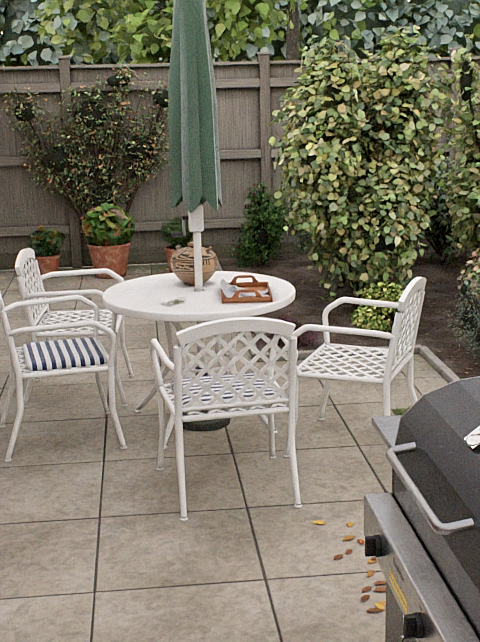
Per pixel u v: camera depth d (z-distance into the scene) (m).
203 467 4.623
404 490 2.336
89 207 9.047
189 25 4.637
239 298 4.751
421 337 6.593
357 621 3.329
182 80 4.693
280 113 6.799
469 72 7.251
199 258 4.978
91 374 6.052
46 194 9.124
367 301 4.953
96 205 8.997
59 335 5.385
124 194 9.003
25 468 4.655
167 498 4.301
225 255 9.434
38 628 3.328
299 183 6.998
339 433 5.010
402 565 2.108
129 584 3.600
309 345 6.450
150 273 8.942
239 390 4.258
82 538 3.957
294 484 4.185
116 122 8.817
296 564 3.715
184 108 4.708
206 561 3.752
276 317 7.184
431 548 2.132
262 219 8.737
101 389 5.302
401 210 6.664
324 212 6.967
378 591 3.514
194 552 3.823
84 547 3.882
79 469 4.630
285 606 3.429
